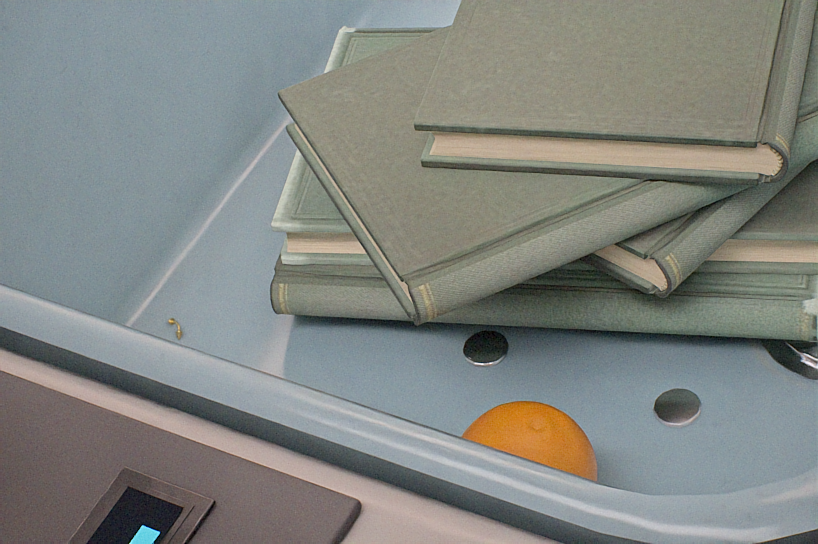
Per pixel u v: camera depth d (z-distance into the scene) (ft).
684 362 2.579
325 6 3.062
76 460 1.849
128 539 1.769
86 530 1.787
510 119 2.400
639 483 2.467
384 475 1.840
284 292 2.662
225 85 2.895
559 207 2.377
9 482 1.845
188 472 1.818
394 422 1.821
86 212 2.696
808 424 2.481
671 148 2.359
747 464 2.457
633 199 2.377
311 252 2.670
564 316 2.569
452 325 2.687
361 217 2.418
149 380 1.928
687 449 2.488
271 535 1.756
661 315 2.534
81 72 2.636
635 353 2.603
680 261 2.403
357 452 1.829
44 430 1.880
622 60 2.447
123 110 2.720
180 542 1.761
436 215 2.399
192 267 2.839
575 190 2.393
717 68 2.410
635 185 2.393
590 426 2.538
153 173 2.797
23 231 2.600
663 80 2.409
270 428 1.879
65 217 2.662
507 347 2.640
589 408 2.557
